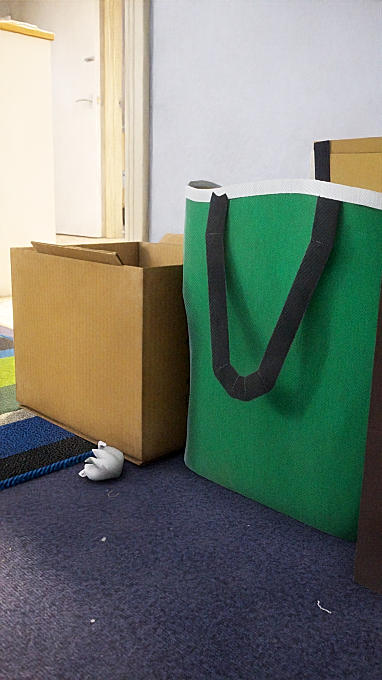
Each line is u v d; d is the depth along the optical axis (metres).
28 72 1.966
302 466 0.655
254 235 0.648
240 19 0.931
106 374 0.799
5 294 2.046
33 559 0.589
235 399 0.712
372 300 0.576
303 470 0.655
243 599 0.537
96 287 0.789
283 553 0.608
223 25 0.955
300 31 0.862
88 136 4.549
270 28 0.896
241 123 0.958
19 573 0.567
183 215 1.077
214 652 0.474
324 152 0.766
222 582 0.560
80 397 0.850
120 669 0.455
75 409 0.864
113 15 4.388
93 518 0.665
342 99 0.832
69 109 4.664
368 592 0.551
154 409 0.775
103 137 4.623
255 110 0.936
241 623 0.507
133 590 0.546
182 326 0.783
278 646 0.482
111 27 4.394
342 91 0.831
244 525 0.658
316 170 0.778
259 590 0.550
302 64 0.868
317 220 0.586
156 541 0.624
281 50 0.888
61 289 0.846
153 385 0.766
